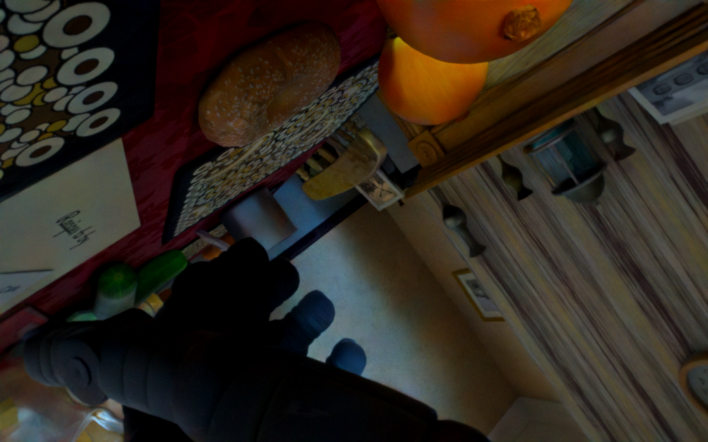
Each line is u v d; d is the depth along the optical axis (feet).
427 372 9.155
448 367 9.350
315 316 0.553
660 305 4.514
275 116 0.928
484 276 6.277
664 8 3.056
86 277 1.677
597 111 3.608
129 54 0.518
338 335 8.629
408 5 0.549
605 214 4.395
